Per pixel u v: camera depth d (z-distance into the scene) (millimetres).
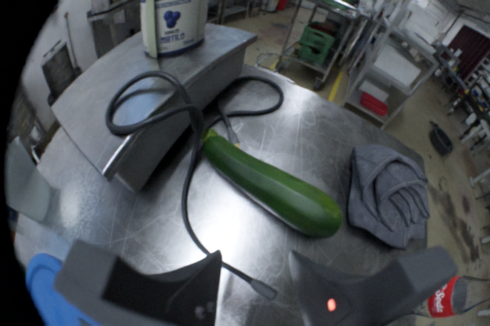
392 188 223
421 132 2248
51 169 107
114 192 163
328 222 188
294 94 346
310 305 89
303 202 190
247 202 224
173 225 180
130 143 120
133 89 138
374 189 252
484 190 2426
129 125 113
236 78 313
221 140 211
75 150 148
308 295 92
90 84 116
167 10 121
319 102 356
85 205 133
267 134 281
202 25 182
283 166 263
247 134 270
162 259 157
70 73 458
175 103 177
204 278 79
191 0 130
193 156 215
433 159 2043
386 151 261
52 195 98
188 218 188
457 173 2173
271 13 2972
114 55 150
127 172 137
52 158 113
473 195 2125
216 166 207
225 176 211
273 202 196
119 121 118
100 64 134
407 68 1315
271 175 200
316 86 1792
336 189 272
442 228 1541
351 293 54
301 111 327
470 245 1597
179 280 53
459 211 1785
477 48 4178
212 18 1822
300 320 173
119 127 109
